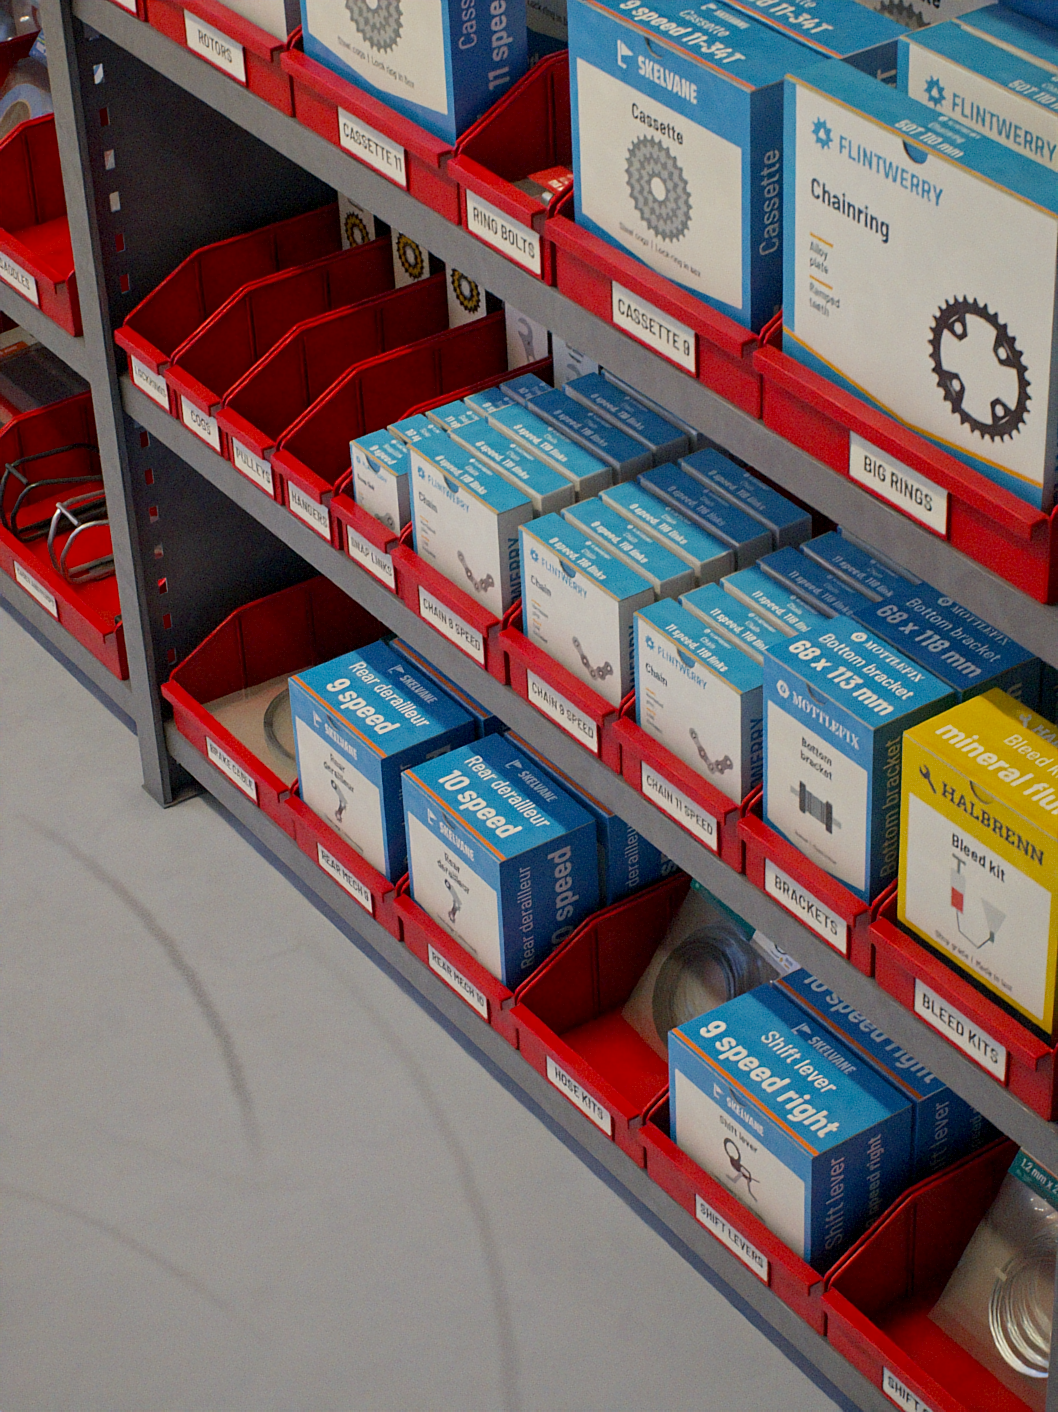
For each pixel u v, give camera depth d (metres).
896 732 2.030
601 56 1.993
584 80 2.019
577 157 2.059
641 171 2.003
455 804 2.583
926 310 1.813
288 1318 2.509
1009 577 1.828
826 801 2.092
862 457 1.903
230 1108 2.703
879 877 2.088
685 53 1.921
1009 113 1.820
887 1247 2.331
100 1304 2.529
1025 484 1.795
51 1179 2.644
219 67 2.415
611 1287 2.521
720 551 2.270
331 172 2.325
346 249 2.743
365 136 2.268
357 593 2.544
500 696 2.402
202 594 2.972
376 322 2.676
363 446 2.478
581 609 2.273
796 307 1.918
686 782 2.199
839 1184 2.313
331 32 2.270
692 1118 2.410
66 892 2.944
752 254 1.938
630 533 2.293
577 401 2.456
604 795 2.321
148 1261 2.564
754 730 2.156
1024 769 1.950
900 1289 2.366
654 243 2.020
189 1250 2.572
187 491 2.907
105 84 2.664
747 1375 2.442
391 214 2.272
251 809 2.891
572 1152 2.644
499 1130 2.669
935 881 2.017
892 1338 2.342
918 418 1.857
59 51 2.617
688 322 1.989
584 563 2.265
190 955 2.865
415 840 2.643
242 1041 2.771
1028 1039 1.976
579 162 2.059
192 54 2.448
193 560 2.948
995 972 1.999
